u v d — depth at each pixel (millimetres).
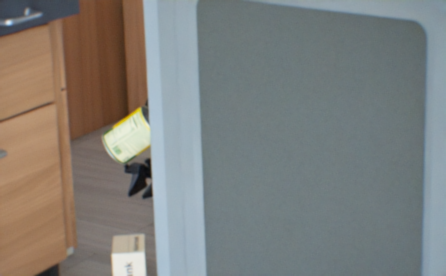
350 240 1229
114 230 2820
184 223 1379
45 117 2352
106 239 2766
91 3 3526
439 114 1119
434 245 1160
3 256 2302
